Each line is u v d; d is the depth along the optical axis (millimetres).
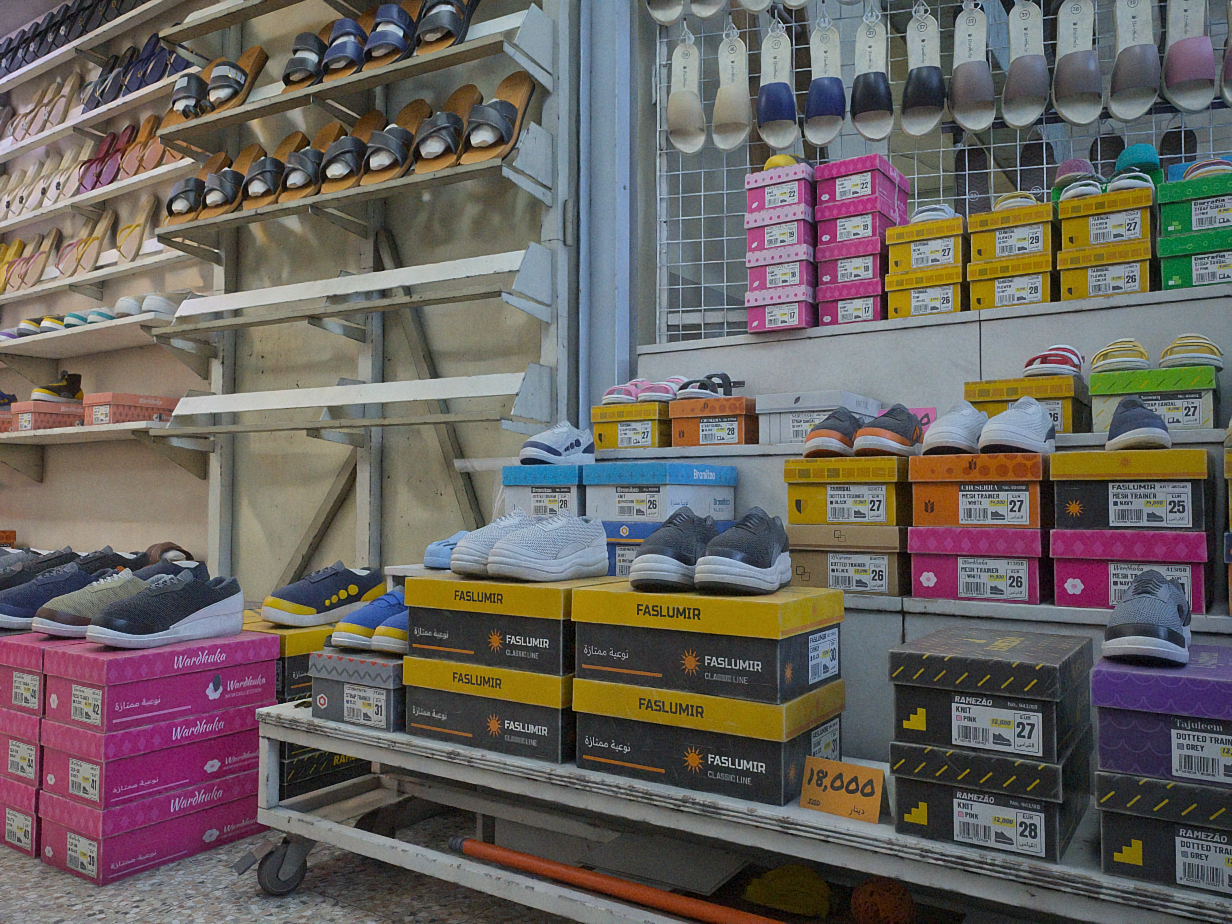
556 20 2082
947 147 5334
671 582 1131
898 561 1246
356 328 2283
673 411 1698
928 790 942
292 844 1477
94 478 3088
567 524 1343
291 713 1490
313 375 2445
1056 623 1127
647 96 2157
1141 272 1487
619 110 2073
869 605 1249
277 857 1469
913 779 951
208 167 2497
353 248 2397
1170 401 1272
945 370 1646
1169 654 853
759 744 1057
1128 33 1829
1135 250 1489
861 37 1957
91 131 3183
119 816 1532
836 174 1771
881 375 1708
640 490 1464
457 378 2041
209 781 1670
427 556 1713
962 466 1194
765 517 1202
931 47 1921
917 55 1927
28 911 1418
